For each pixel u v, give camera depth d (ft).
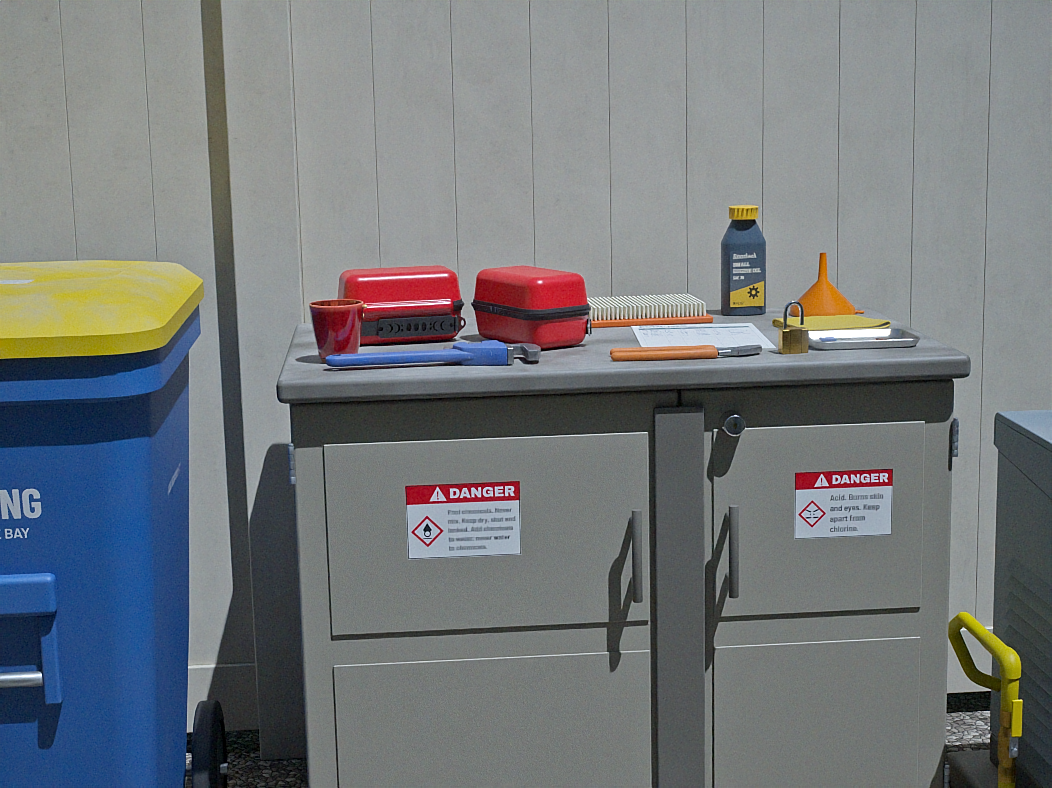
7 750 8.248
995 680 10.098
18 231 10.695
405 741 9.004
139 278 8.745
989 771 10.231
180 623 9.421
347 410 8.674
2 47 10.488
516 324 9.239
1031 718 9.582
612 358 8.818
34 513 7.949
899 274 11.214
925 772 9.297
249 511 10.960
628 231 11.014
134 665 8.228
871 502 8.978
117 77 10.577
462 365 8.812
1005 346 11.362
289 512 10.983
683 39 10.823
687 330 9.789
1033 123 11.107
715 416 8.840
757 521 8.947
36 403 7.799
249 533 10.988
